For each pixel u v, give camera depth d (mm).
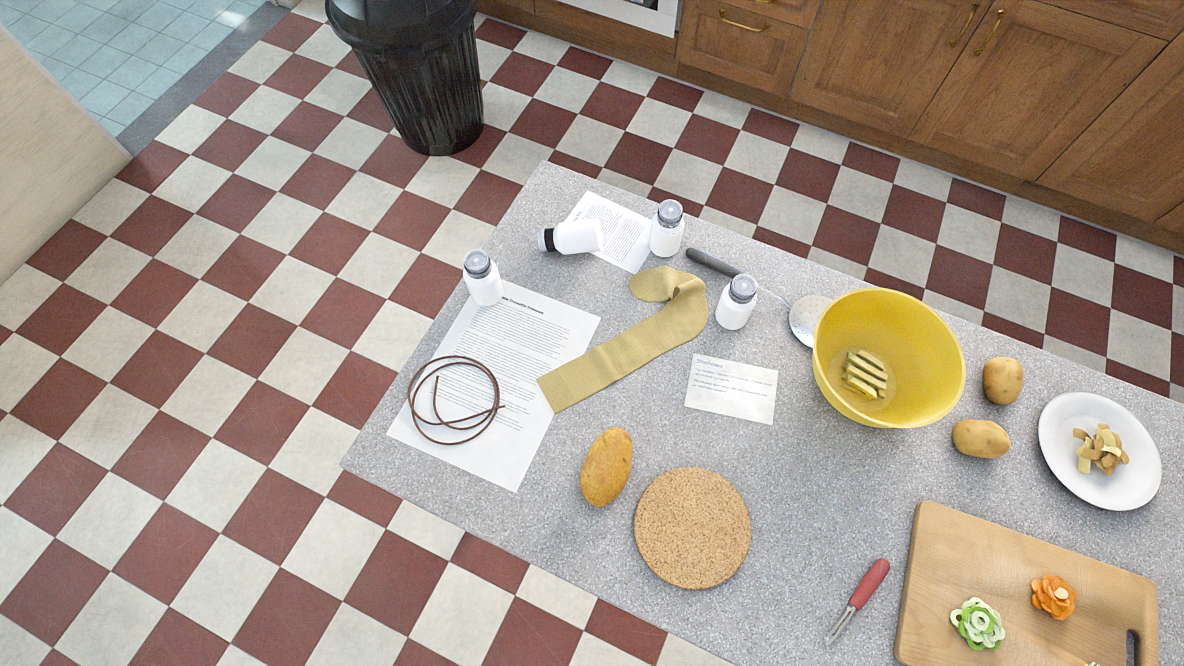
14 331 1880
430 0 1721
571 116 2342
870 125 2154
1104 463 956
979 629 833
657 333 1068
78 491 1668
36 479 1679
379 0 1713
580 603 1579
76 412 1768
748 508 940
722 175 2232
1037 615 863
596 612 1571
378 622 1546
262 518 1651
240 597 1562
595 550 907
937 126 2043
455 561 1617
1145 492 948
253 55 2450
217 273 1991
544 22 2478
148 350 1862
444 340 1054
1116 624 860
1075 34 1633
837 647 857
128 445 1730
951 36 1779
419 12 1716
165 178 2160
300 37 2504
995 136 1984
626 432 938
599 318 1081
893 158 2292
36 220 1975
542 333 1065
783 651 853
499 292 1072
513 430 985
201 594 1562
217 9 2570
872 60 1948
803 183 2225
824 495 952
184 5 2578
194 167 2186
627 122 2336
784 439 991
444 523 1659
